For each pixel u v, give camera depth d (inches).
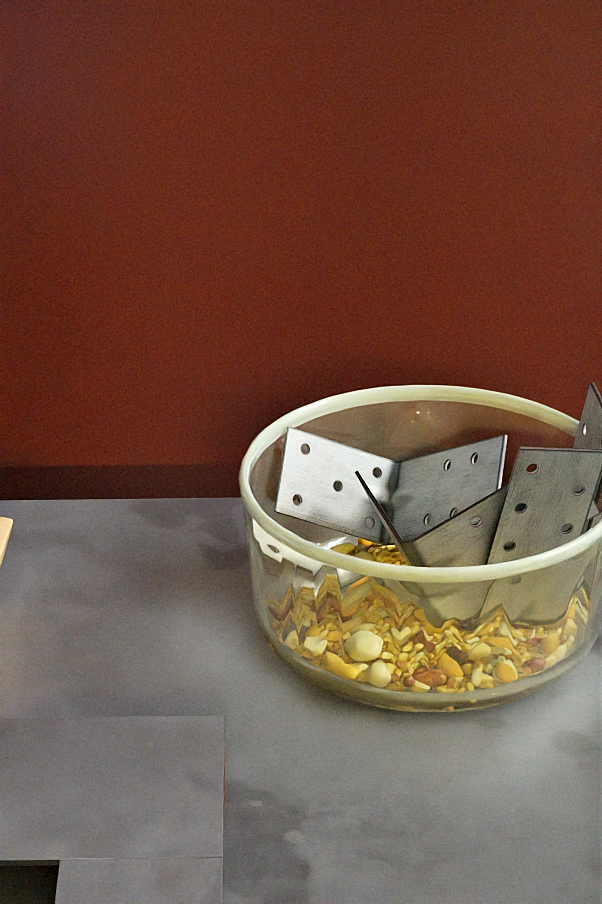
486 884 32.86
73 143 47.01
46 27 45.84
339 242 48.43
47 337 49.18
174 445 50.67
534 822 34.16
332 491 39.49
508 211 48.01
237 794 34.80
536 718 36.60
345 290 48.96
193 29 46.01
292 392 50.22
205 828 32.60
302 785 35.00
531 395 50.24
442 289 48.82
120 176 47.40
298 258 48.66
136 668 37.91
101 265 48.37
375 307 49.10
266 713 36.73
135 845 32.25
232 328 49.41
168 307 48.99
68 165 47.25
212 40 46.17
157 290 48.77
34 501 43.02
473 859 33.38
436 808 34.48
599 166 47.72
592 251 48.68
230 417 50.48
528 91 46.73
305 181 47.80
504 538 37.13
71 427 50.25
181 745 34.42
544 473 36.55
